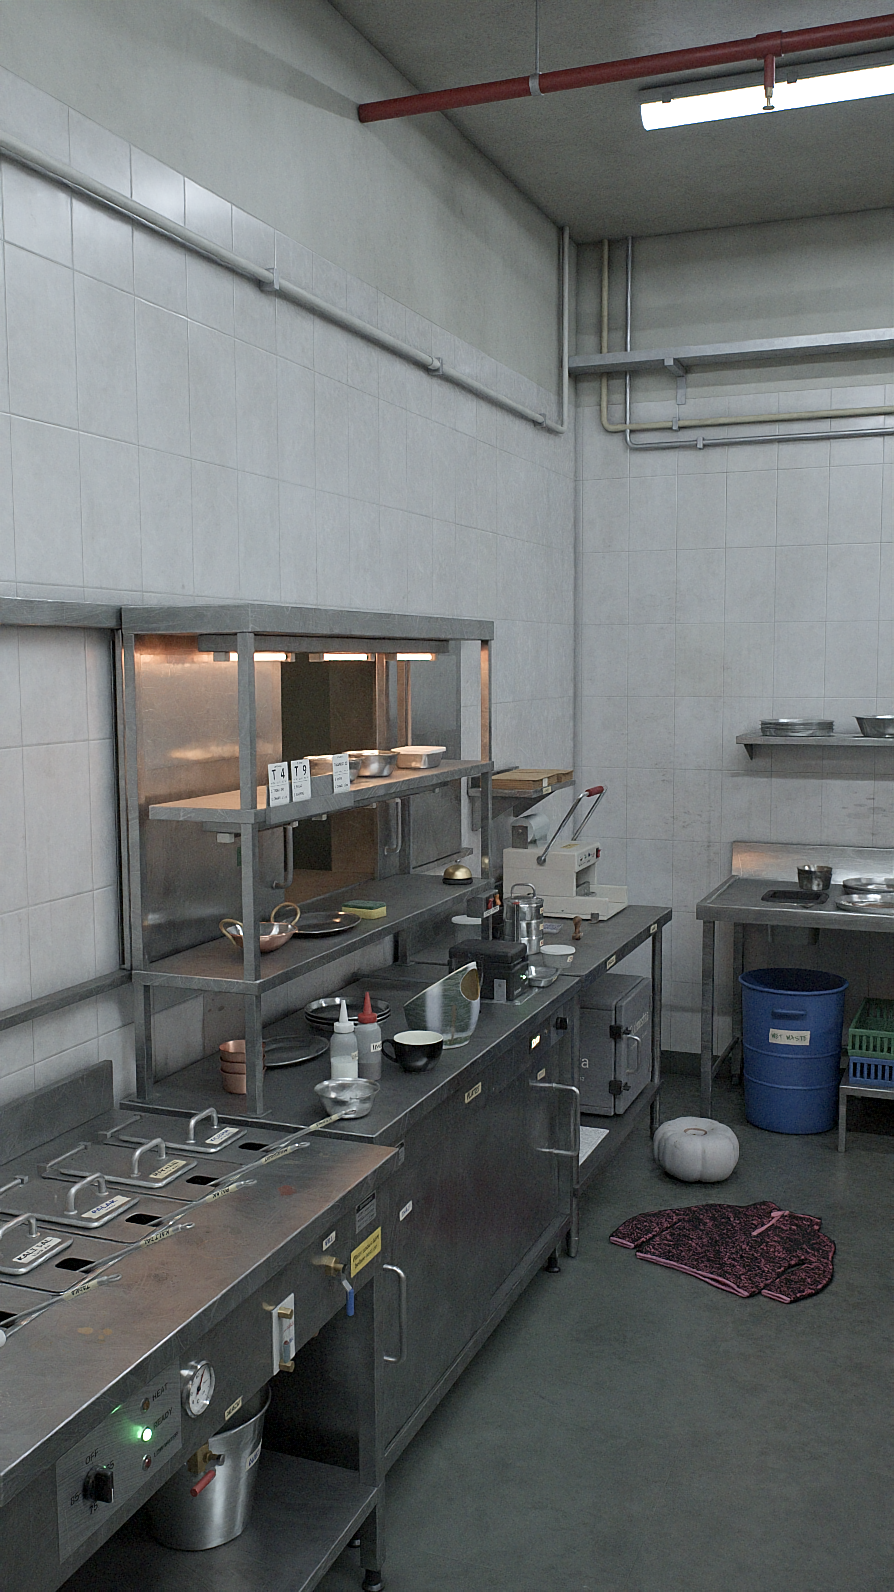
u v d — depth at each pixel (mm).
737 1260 3983
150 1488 1839
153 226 2861
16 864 2527
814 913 4819
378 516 3942
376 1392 2551
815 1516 2822
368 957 3980
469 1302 3198
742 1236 4154
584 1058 4612
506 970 3597
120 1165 2405
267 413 3329
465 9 3593
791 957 5606
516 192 4942
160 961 2868
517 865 4803
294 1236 2155
